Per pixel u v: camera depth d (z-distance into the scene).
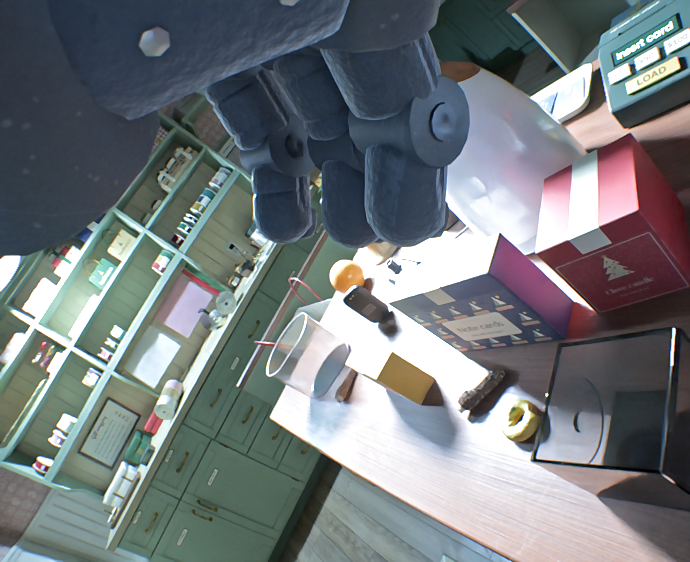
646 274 0.283
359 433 0.541
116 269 2.284
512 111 0.391
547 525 0.268
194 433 2.041
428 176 0.072
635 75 0.399
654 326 0.287
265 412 2.232
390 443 0.476
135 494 1.834
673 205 0.297
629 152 0.277
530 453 0.318
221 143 2.896
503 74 3.769
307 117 0.085
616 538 0.225
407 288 0.416
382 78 0.062
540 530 0.269
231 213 2.885
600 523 0.239
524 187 0.406
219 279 2.794
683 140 0.353
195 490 1.996
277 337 1.225
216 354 2.130
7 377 2.004
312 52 0.074
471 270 0.340
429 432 0.433
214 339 2.293
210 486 2.040
